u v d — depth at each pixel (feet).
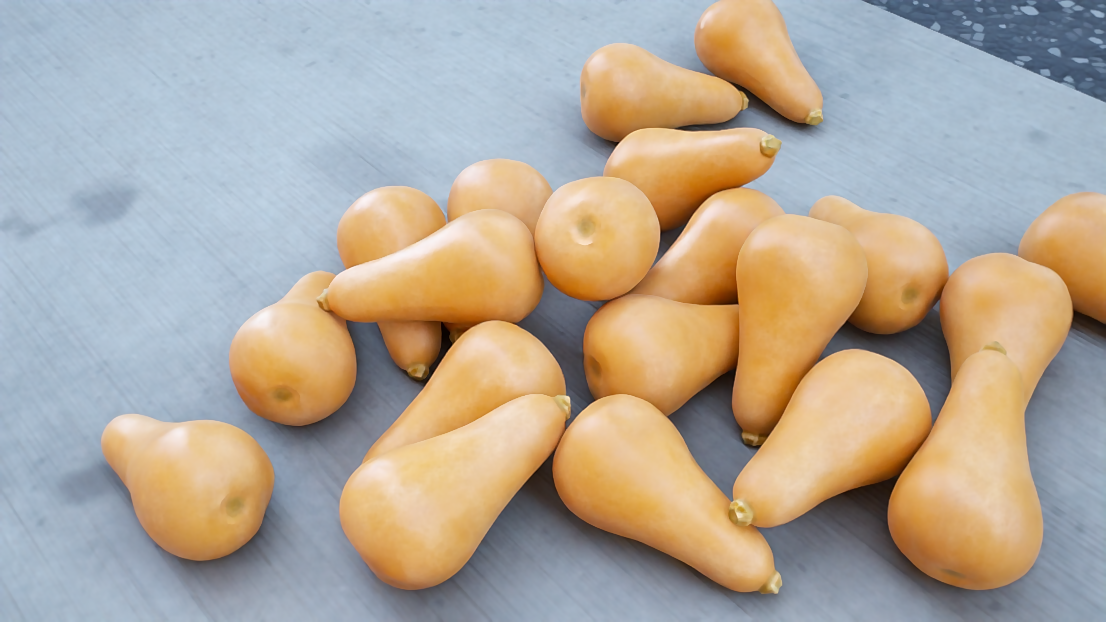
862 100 2.526
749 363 1.786
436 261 1.803
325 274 2.051
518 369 1.714
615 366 1.746
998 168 2.322
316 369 1.784
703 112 2.408
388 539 1.518
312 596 1.668
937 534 1.497
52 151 2.549
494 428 1.618
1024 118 2.443
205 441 1.617
